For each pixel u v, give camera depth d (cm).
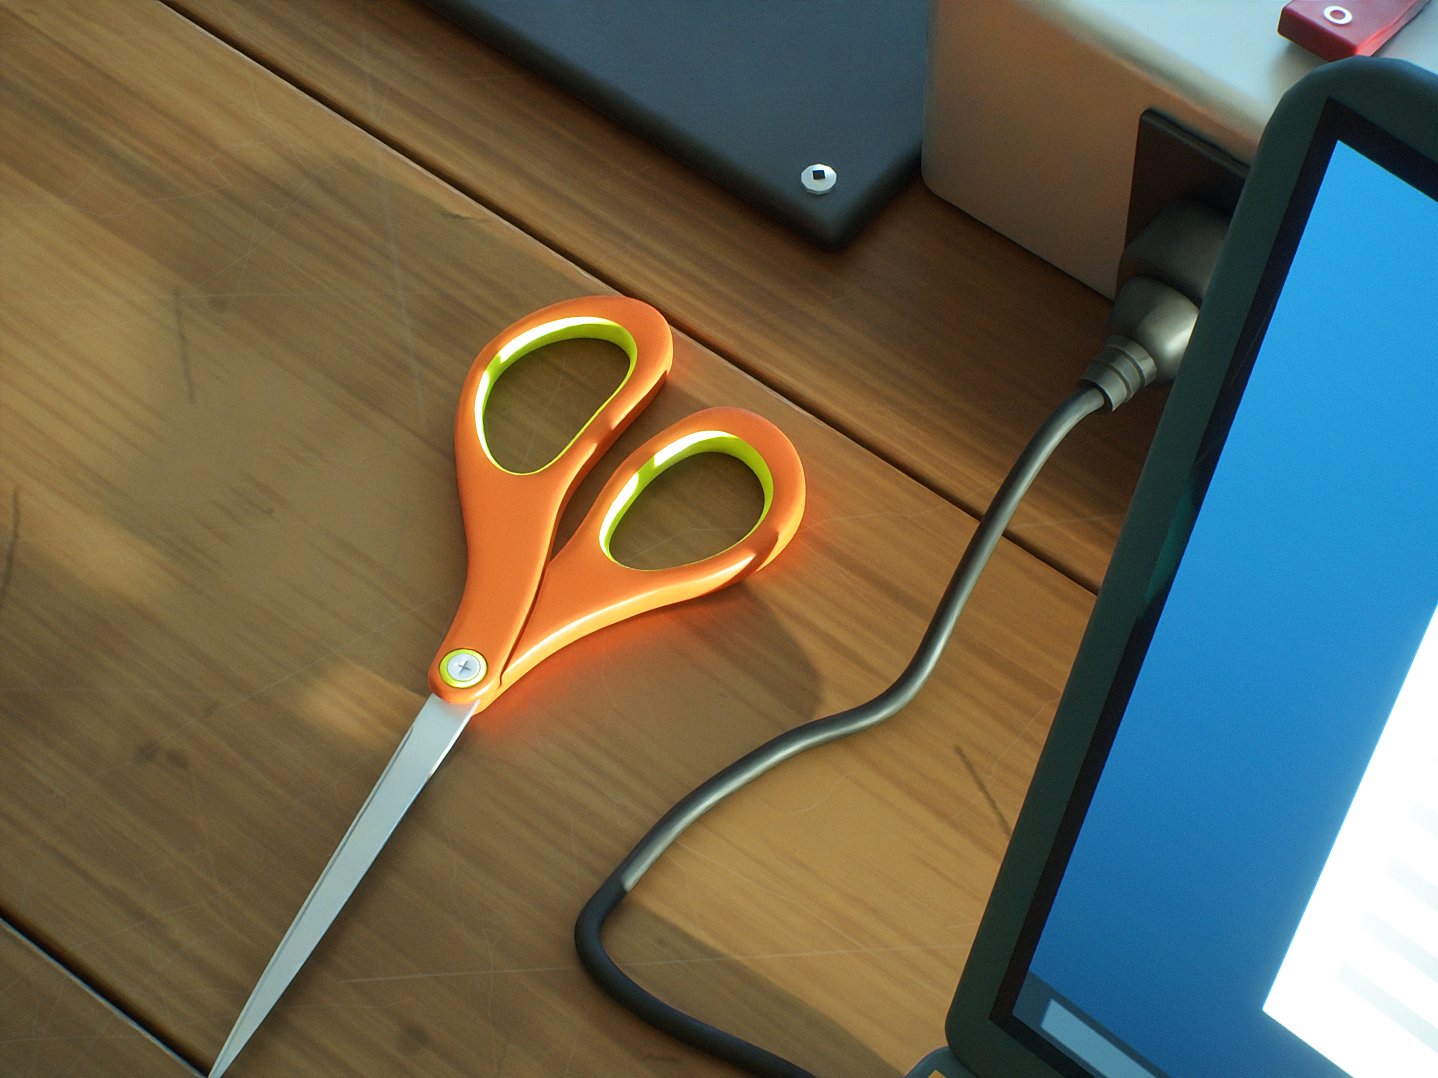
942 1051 70.7
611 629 78.3
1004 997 68.9
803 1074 71.9
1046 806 66.4
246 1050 72.8
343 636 78.2
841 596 78.7
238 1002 73.4
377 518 79.9
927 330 82.7
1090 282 82.7
